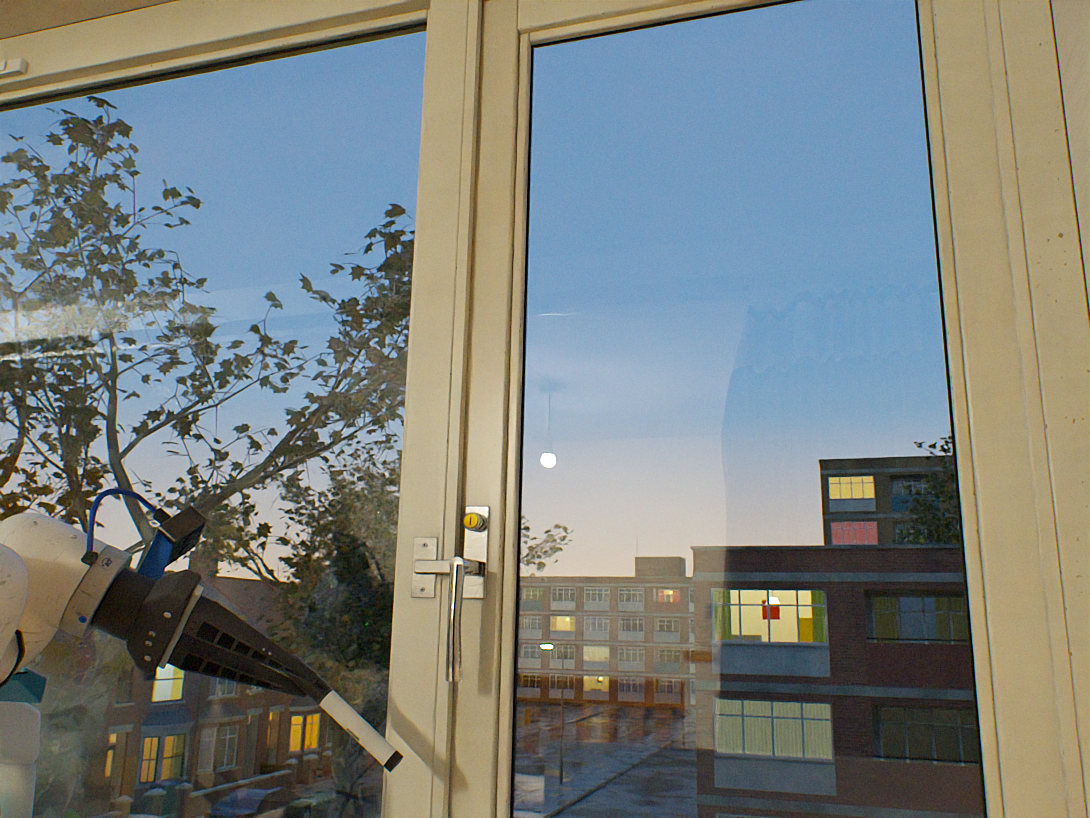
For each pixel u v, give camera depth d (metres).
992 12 0.879
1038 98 0.847
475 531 0.924
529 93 1.052
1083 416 0.775
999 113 0.855
